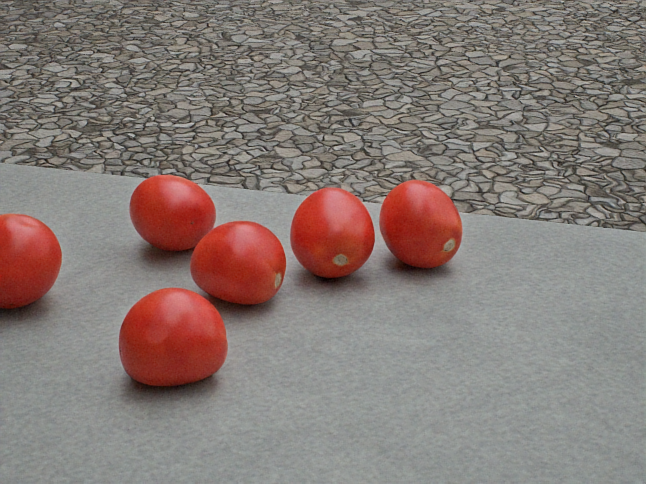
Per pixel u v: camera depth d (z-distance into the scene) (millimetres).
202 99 1344
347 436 757
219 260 882
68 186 1124
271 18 1643
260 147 1209
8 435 763
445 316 892
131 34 1582
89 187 1121
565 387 804
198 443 752
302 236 924
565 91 1351
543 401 789
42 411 787
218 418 777
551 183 1117
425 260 941
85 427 770
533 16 1633
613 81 1380
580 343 855
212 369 799
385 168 1155
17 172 1156
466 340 861
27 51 1519
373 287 935
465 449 742
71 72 1439
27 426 771
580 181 1120
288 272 960
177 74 1426
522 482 712
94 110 1316
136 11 1686
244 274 878
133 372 792
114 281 950
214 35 1572
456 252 952
